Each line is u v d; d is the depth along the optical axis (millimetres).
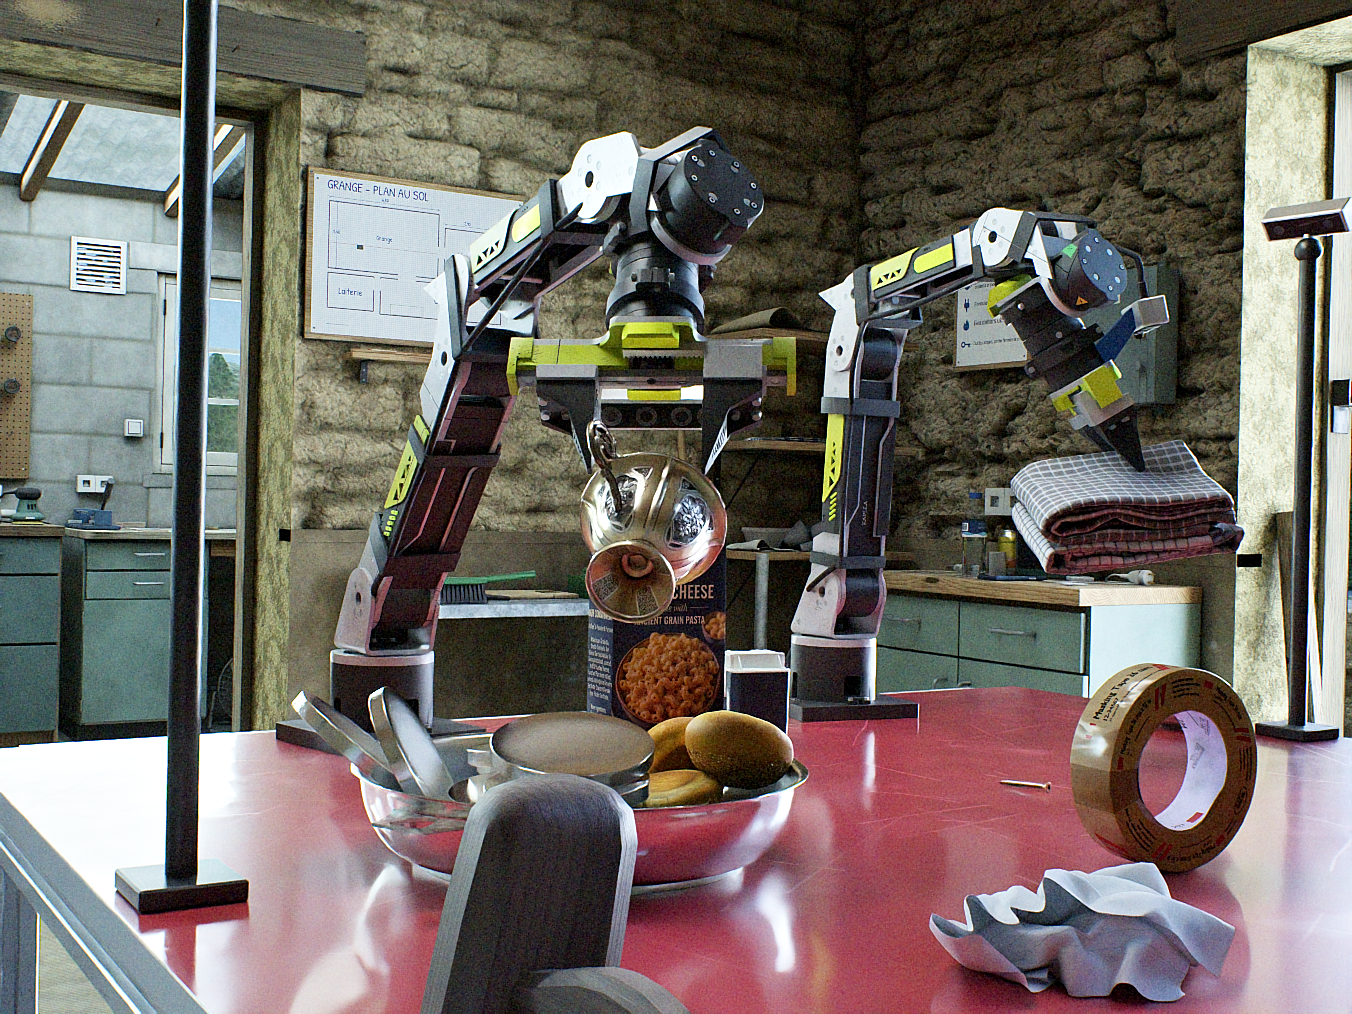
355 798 1145
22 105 5812
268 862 940
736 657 1421
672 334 968
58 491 6550
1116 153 3838
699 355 981
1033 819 1125
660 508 922
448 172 3950
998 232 1445
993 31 4198
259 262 3971
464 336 1229
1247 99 3463
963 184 4281
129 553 6167
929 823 1103
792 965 755
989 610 3586
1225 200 3581
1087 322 3752
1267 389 3514
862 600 1658
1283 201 3536
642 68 4266
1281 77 3527
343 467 3827
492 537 4017
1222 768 992
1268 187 3507
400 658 1372
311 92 3745
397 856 964
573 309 4155
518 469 4095
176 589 850
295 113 3759
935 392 4363
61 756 1293
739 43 4440
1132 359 3630
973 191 4238
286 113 3820
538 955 361
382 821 846
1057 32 4013
